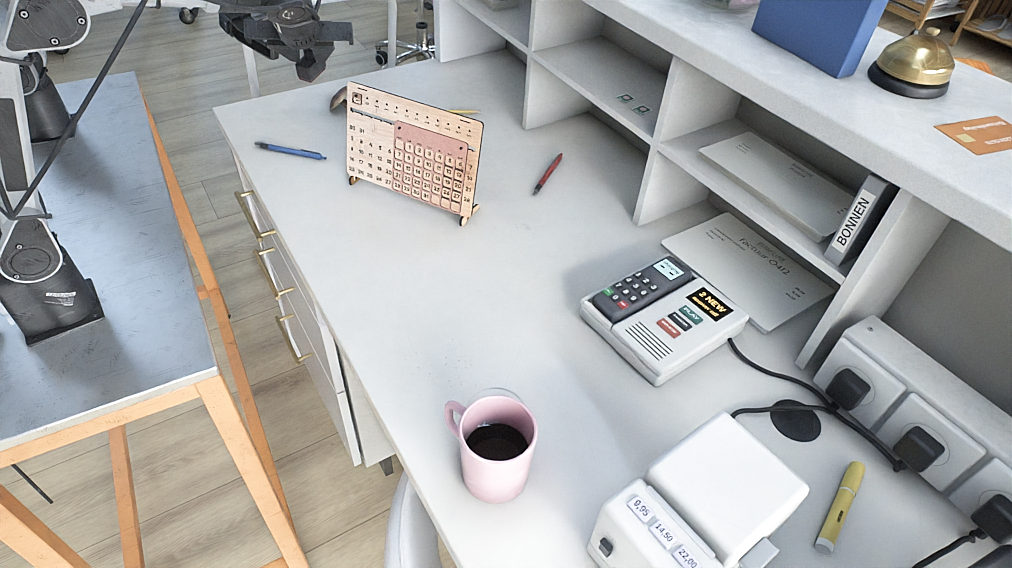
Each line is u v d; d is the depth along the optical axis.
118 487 1.303
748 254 0.952
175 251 0.922
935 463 0.675
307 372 1.696
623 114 0.945
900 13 3.490
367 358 0.791
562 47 1.102
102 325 0.816
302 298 1.133
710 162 0.856
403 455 0.697
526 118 1.180
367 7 3.478
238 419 0.858
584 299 0.835
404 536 0.712
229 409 0.837
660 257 0.902
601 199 1.050
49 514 1.391
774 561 0.631
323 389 1.395
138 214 0.978
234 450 0.896
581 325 0.846
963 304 0.756
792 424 0.748
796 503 0.555
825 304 0.895
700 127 0.922
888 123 0.632
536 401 0.756
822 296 0.893
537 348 0.815
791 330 0.857
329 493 1.454
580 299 0.881
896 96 0.675
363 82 1.303
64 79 2.766
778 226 0.767
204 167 2.343
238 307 1.853
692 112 0.888
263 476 0.970
